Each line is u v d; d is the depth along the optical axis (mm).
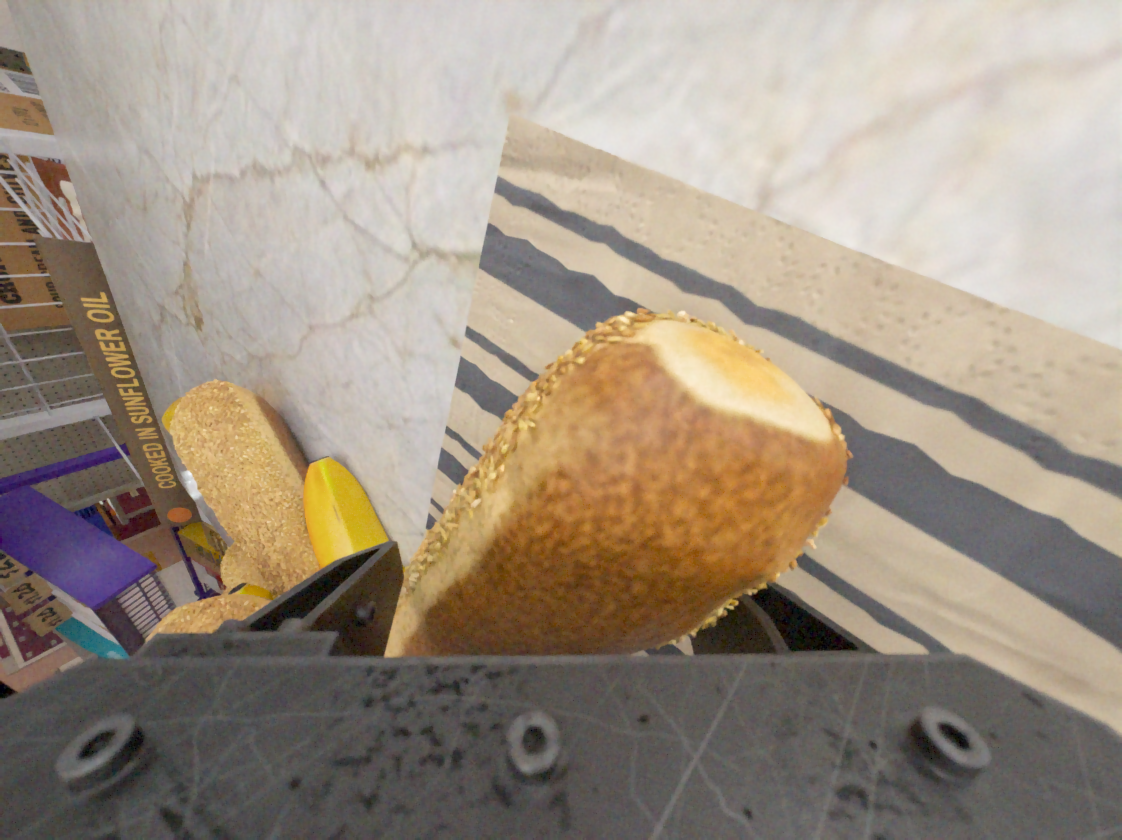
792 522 59
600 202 98
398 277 153
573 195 102
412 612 110
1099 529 69
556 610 79
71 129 322
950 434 75
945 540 82
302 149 160
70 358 1296
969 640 86
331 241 170
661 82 83
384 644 101
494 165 112
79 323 521
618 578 68
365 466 229
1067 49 55
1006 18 57
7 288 782
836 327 80
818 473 56
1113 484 66
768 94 74
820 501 60
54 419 868
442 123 117
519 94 101
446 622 97
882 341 77
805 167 75
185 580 2667
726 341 66
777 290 83
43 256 464
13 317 812
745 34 73
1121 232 58
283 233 191
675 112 84
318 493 222
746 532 58
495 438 84
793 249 79
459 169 120
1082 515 69
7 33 798
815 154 73
